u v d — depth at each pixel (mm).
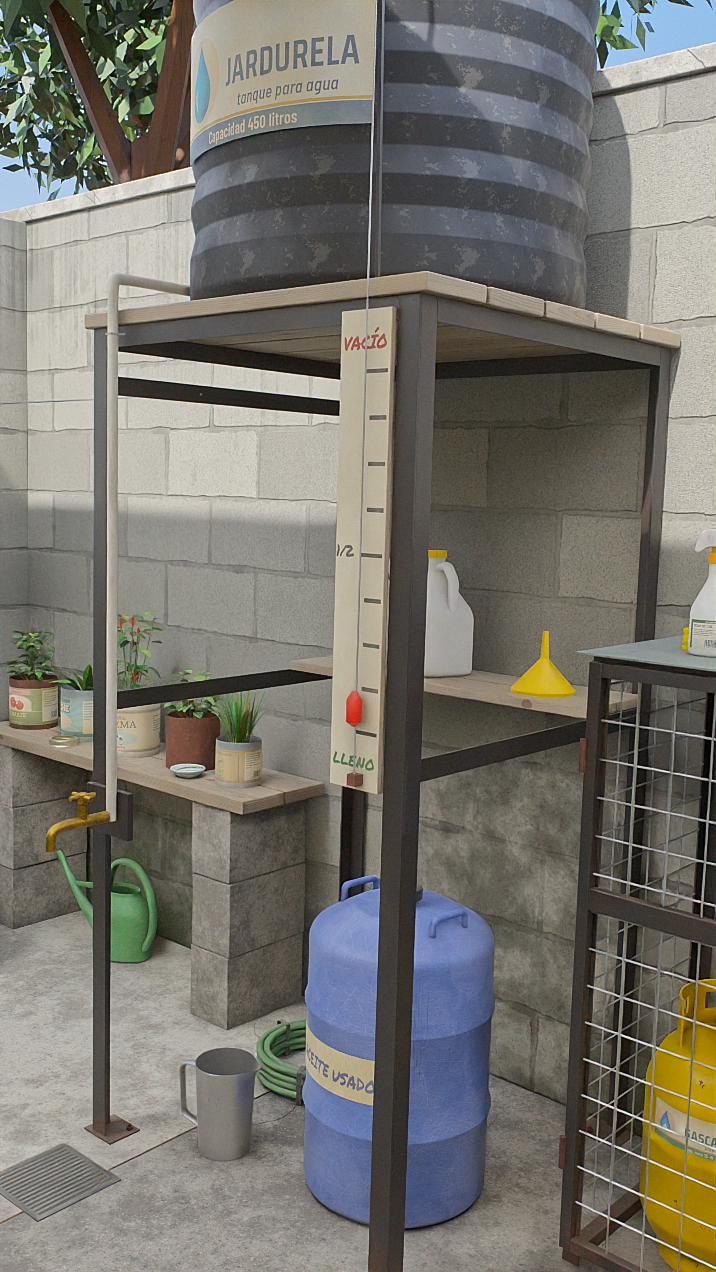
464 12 2055
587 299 2657
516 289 2163
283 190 2124
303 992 3423
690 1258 2205
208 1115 2561
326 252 2098
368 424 1973
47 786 3906
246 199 2174
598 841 2159
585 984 2179
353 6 2039
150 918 3592
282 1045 3038
